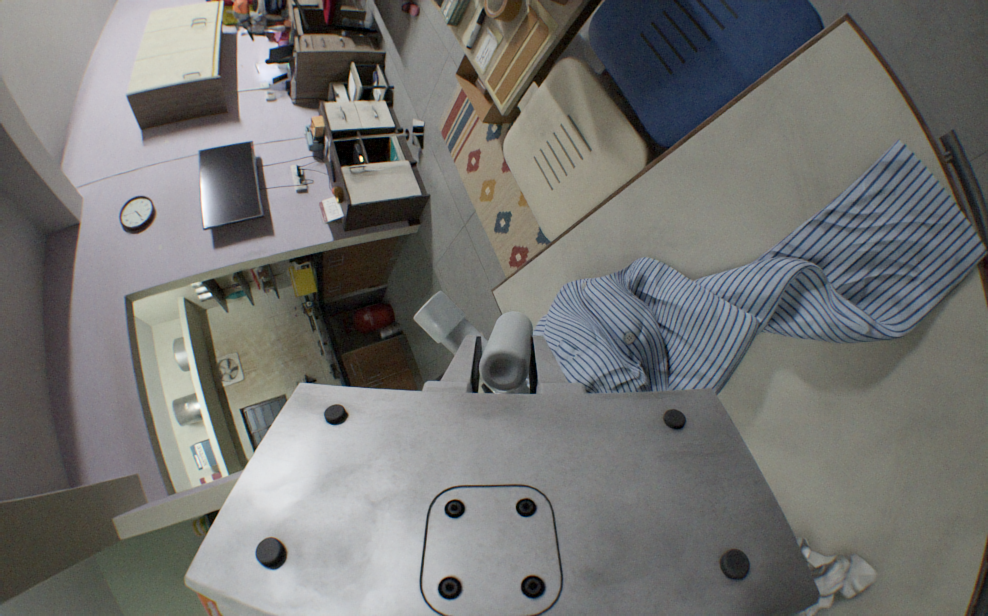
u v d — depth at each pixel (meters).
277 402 3.530
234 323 3.442
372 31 2.406
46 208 1.102
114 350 1.388
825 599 0.188
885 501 0.167
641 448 0.073
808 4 0.230
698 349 0.291
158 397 2.655
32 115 0.916
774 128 0.210
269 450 0.072
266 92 2.332
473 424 0.082
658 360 0.322
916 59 0.279
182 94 1.744
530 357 0.131
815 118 0.178
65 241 1.318
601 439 0.076
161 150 1.817
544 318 0.450
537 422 0.082
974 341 0.101
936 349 0.131
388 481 0.068
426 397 0.091
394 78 2.370
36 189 0.953
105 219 1.511
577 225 0.437
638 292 0.345
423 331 3.256
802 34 0.255
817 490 0.231
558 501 0.063
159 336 2.959
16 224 0.904
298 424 0.081
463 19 0.856
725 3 0.317
